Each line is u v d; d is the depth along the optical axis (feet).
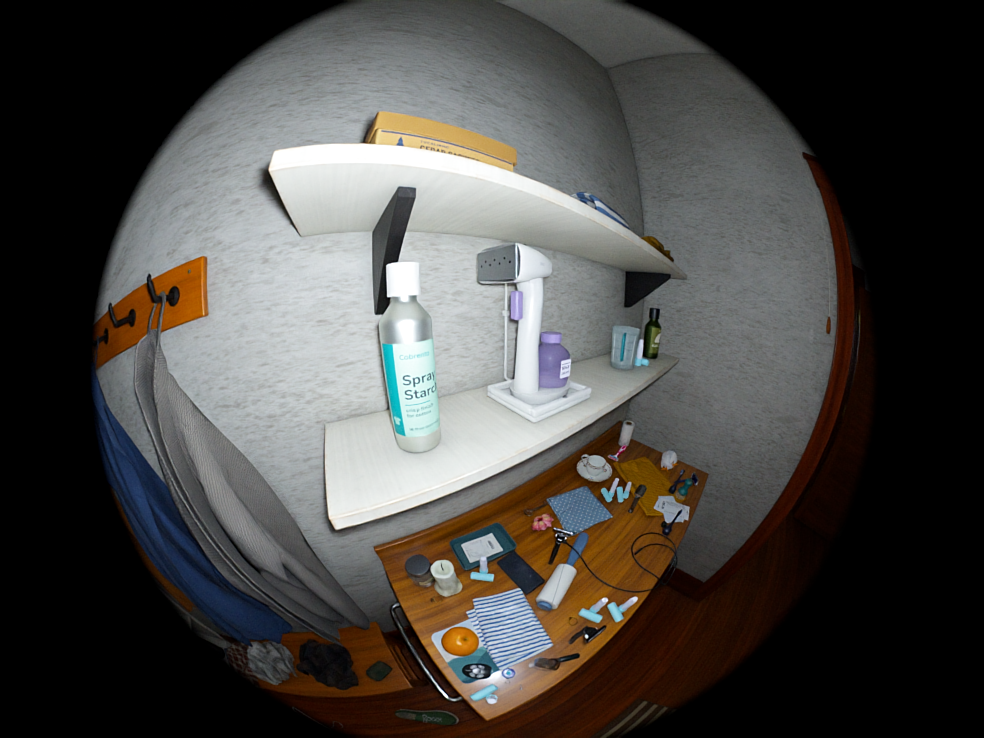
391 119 0.405
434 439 0.933
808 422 0.843
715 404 2.123
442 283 1.280
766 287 1.285
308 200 0.485
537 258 0.967
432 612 1.058
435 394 0.911
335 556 1.243
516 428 1.098
